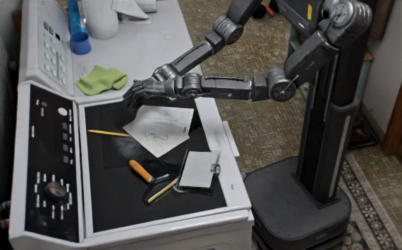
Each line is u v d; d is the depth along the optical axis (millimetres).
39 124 1814
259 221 2474
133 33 2430
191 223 1613
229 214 1637
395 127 2883
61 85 2079
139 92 1732
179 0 4339
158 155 1822
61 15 2479
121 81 2131
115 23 2385
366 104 3194
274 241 2417
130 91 1772
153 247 1638
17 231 1477
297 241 2378
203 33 3990
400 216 2747
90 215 1652
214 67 3687
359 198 2826
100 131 1911
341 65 1947
